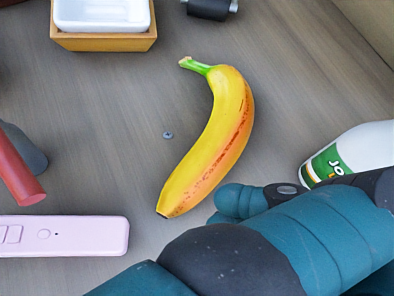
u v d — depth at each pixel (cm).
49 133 29.9
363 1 39.5
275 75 36.2
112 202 27.3
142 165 29.2
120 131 30.7
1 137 19.5
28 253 22.4
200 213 27.6
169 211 25.3
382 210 5.3
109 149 29.7
